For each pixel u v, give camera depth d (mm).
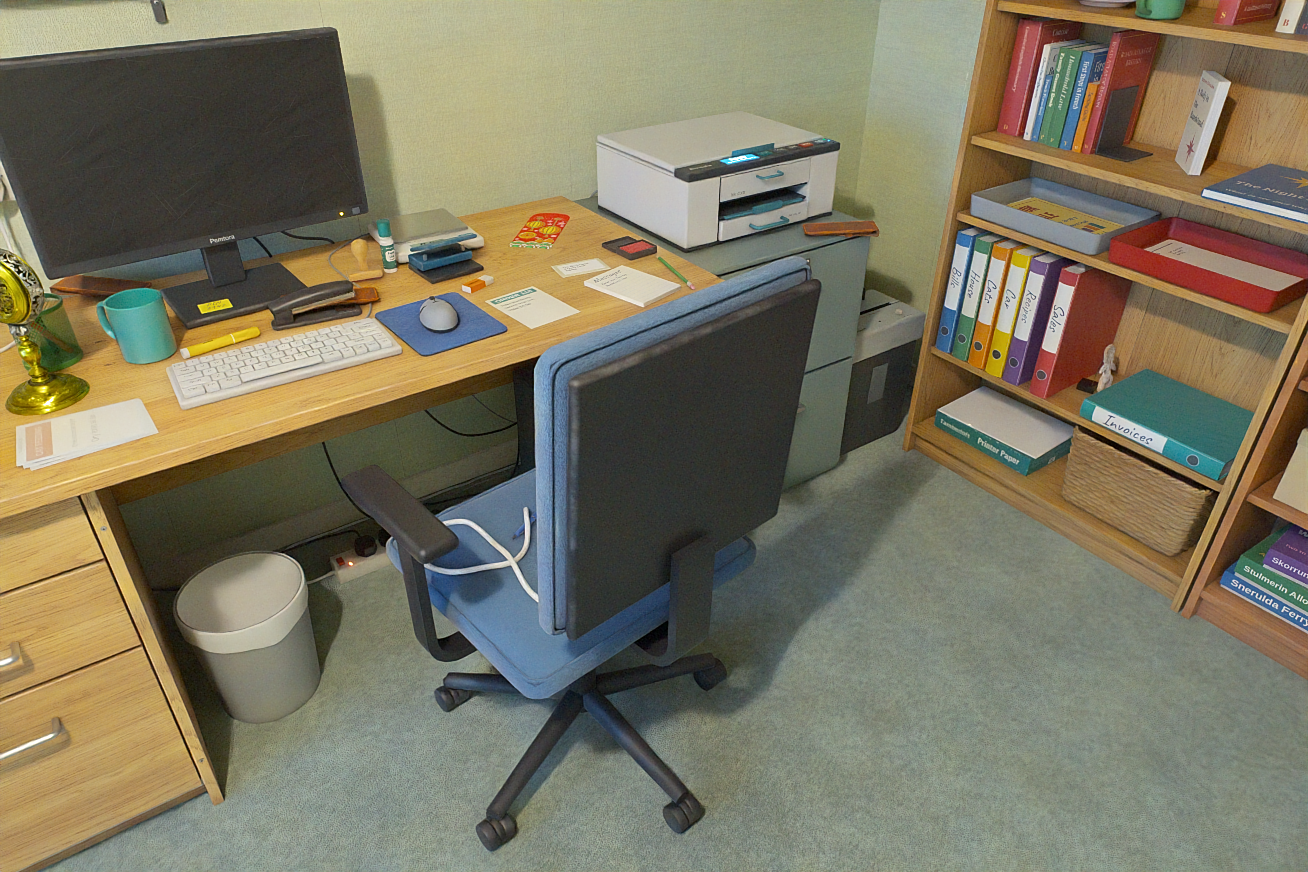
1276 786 1613
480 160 2019
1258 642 1881
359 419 2031
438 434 2290
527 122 2044
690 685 1804
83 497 1202
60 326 1425
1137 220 2043
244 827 1537
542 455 979
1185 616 1968
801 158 1958
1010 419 2390
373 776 1623
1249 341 1949
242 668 1624
